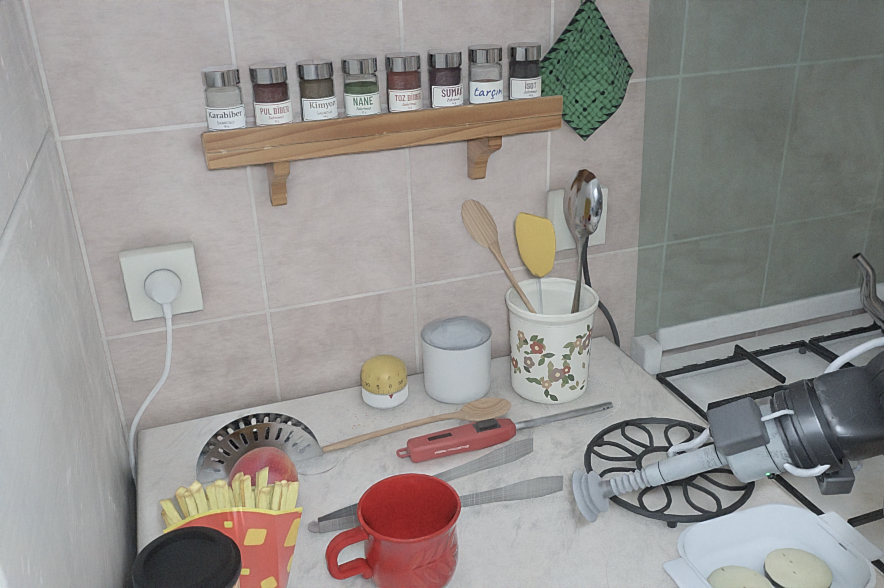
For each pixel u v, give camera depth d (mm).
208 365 1051
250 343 1059
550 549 823
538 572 795
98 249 947
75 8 844
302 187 1000
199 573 596
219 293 1018
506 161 1080
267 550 720
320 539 846
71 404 690
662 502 884
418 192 1055
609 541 831
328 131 887
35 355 580
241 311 1037
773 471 605
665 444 980
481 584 783
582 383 1070
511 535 844
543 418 1011
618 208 1169
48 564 511
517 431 1013
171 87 905
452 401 1069
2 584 414
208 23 892
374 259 1071
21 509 470
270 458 855
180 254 957
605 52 1035
